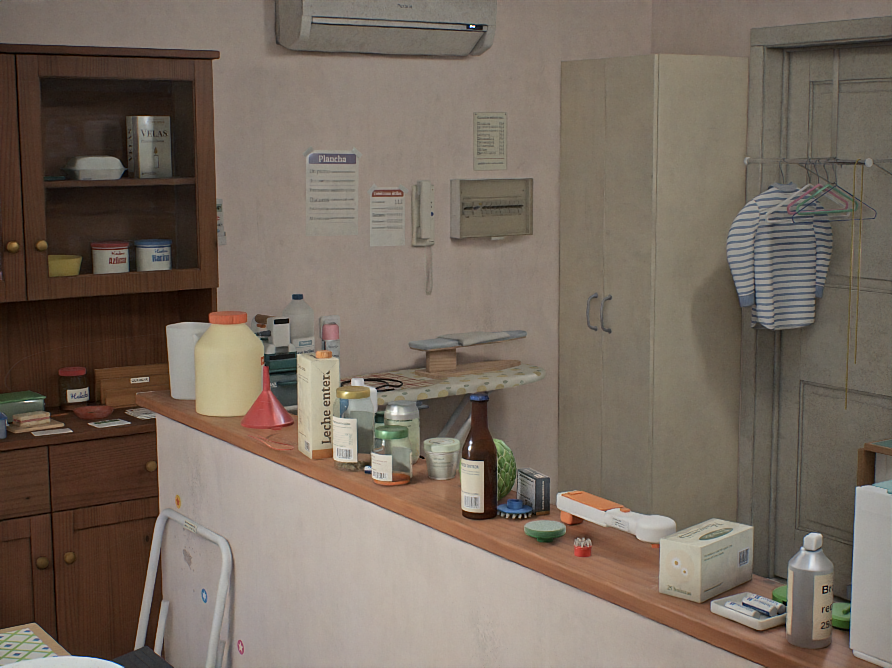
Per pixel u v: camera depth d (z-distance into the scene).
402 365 5.049
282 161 4.680
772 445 5.297
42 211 3.949
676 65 4.917
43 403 4.167
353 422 2.528
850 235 4.939
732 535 1.863
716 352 5.196
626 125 5.009
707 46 5.286
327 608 2.687
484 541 2.147
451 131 5.051
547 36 5.247
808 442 5.184
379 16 4.605
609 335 5.185
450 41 4.846
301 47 4.577
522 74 5.201
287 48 4.547
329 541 2.657
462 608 2.288
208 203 4.233
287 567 2.818
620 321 5.127
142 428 4.042
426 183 4.944
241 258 4.636
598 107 5.129
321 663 2.728
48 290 3.986
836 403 5.056
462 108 5.067
